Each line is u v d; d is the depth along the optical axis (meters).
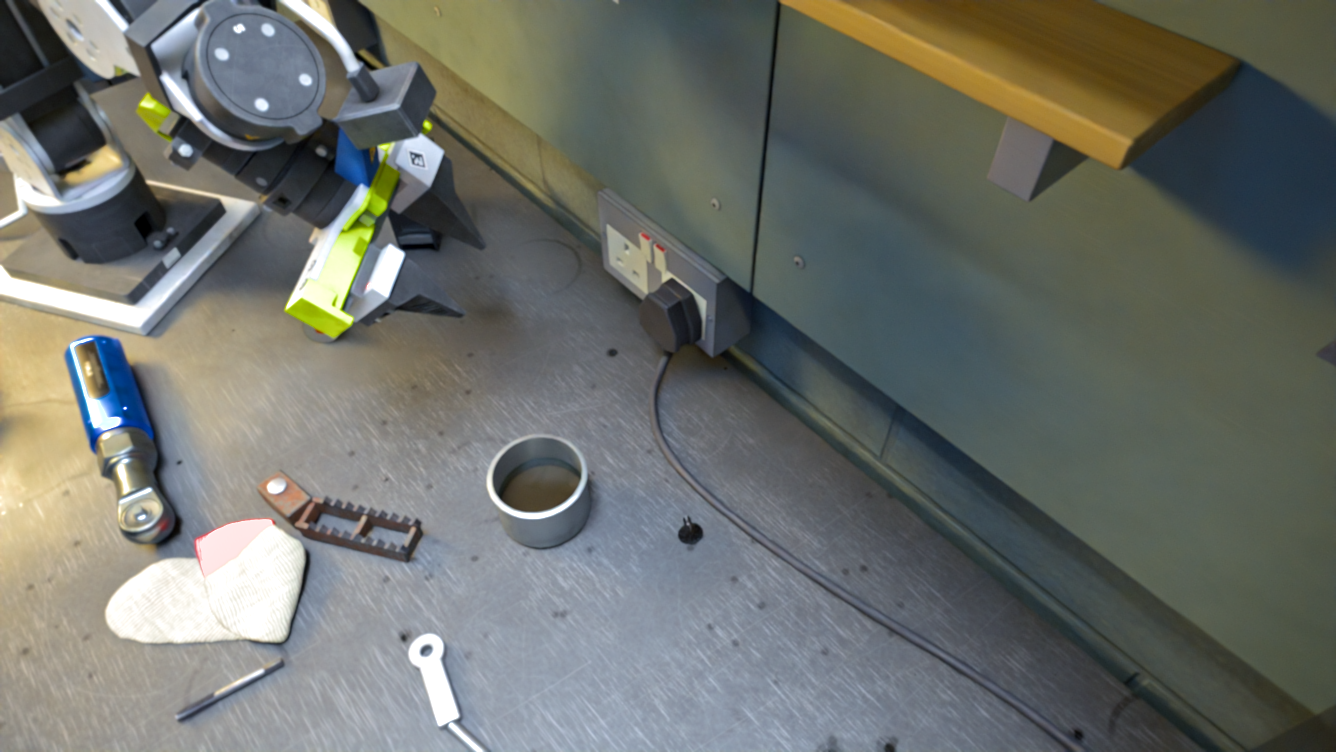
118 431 0.639
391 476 0.658
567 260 0.815
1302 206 0.305
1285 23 0.280
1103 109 0.275
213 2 0.415
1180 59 0.294
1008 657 0.565
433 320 0.765
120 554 0.616
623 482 0.654
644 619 0.583
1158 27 0.309
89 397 0.653
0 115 0.632
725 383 0.717
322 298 0.490
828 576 0.603
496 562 0.611
